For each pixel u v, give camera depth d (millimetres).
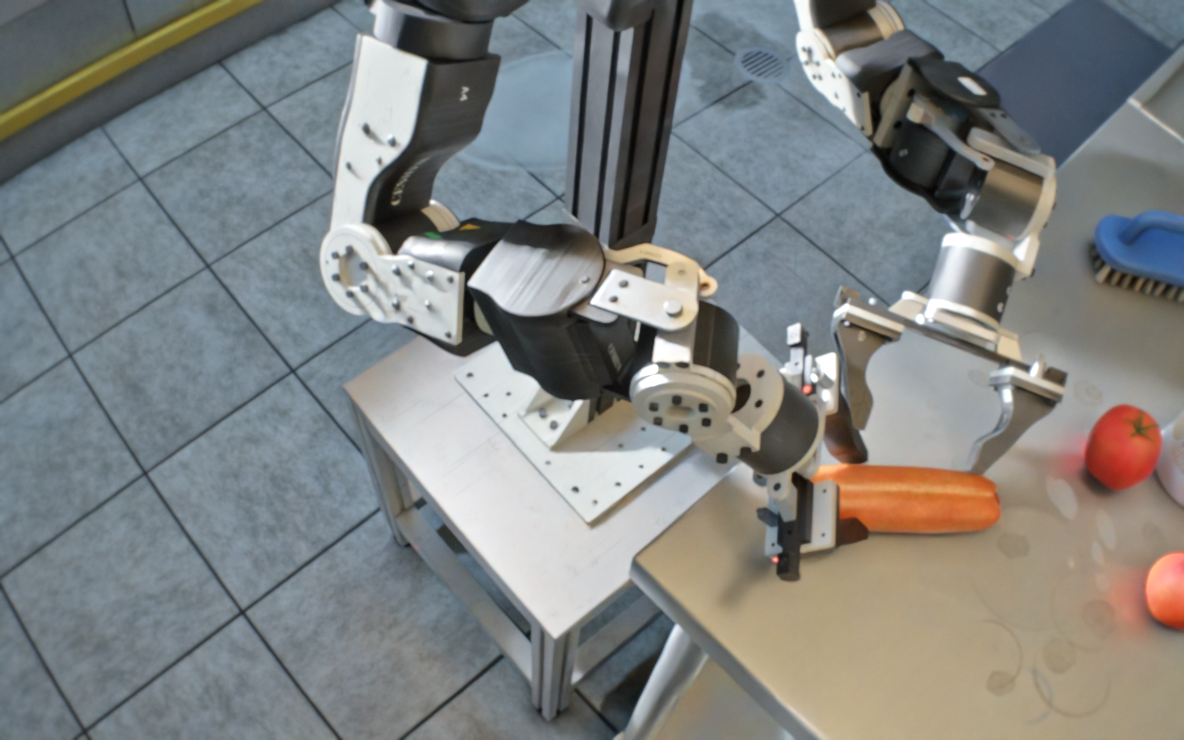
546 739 1377
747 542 631
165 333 1692
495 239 558
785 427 541
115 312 1706
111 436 1568
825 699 577
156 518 1498
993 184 624
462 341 561
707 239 1923
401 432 1105
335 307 1757
